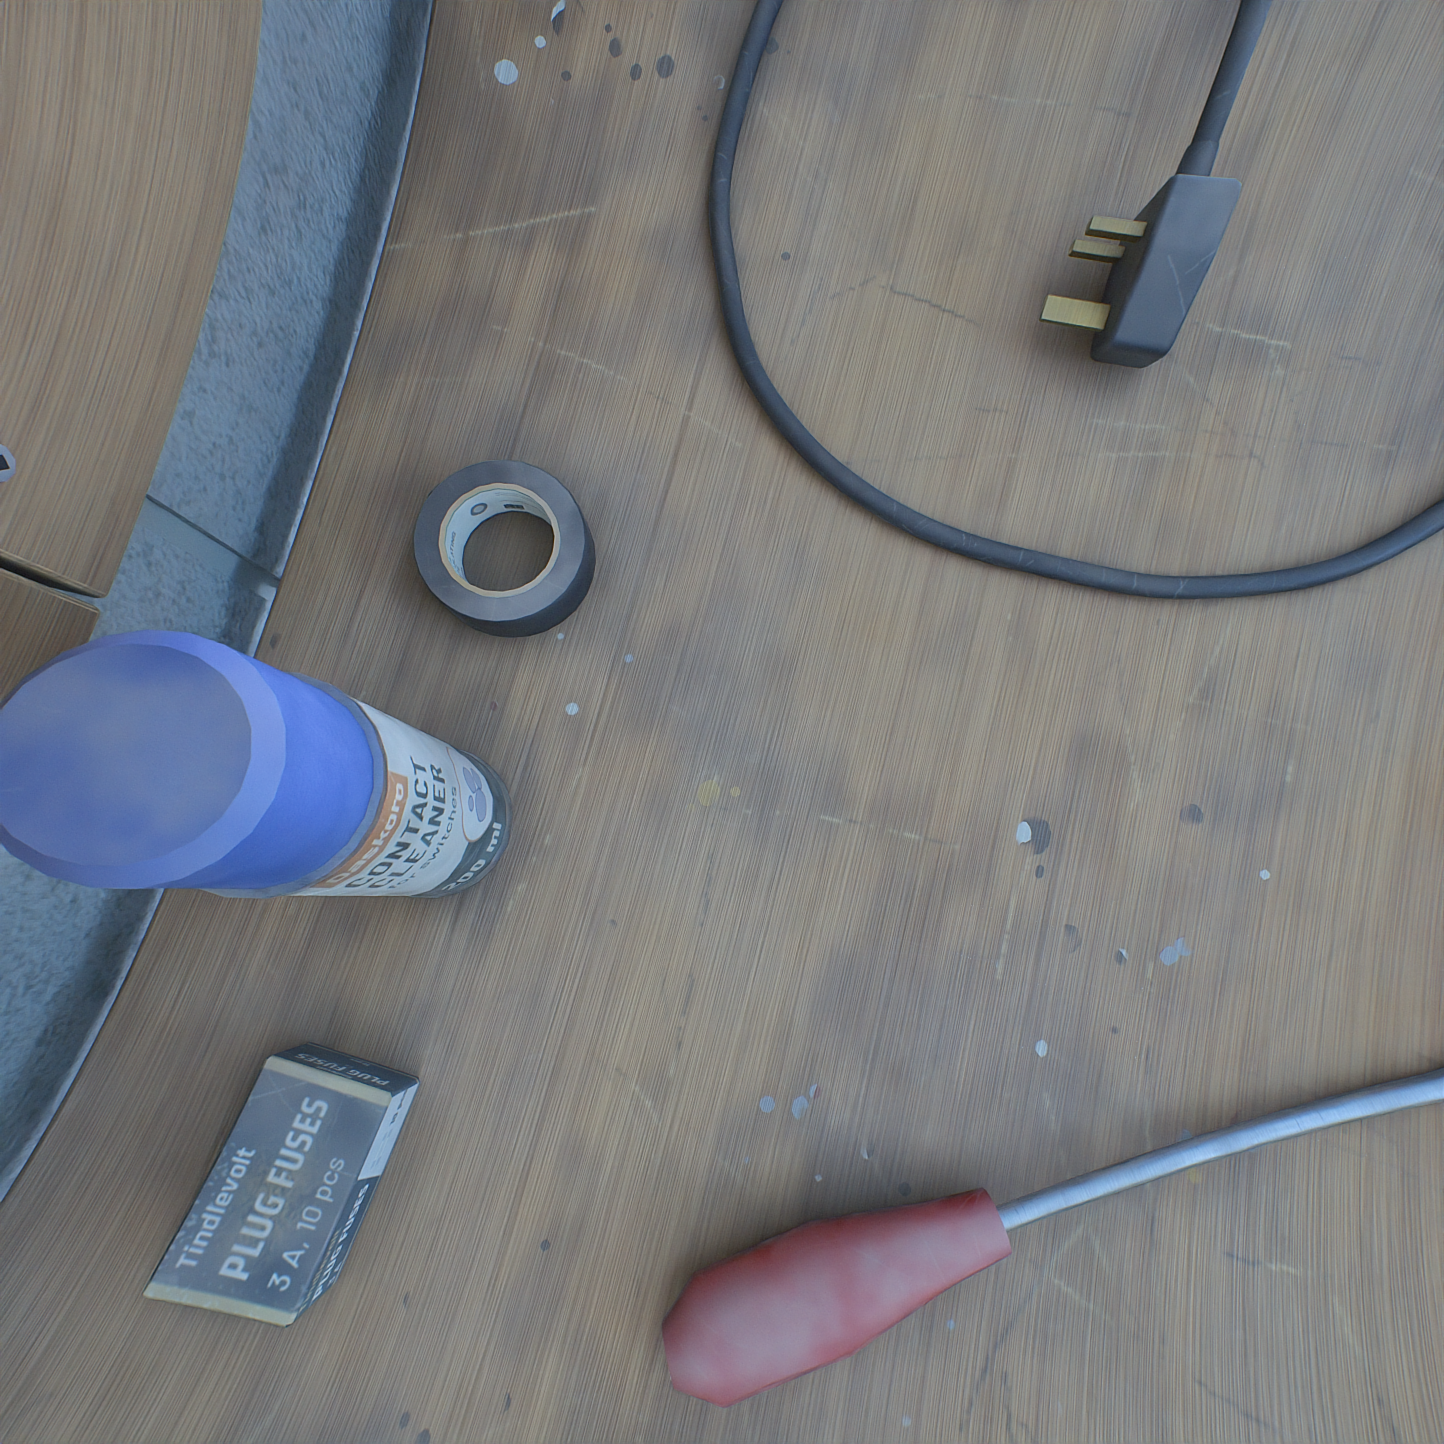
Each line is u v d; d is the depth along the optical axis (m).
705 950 0.311
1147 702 0.325
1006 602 0.331
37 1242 0.299
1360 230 0.353
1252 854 0.315
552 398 0.346
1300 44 0.364
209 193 0.281
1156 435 0.342
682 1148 0.300
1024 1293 0.293
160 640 0.176
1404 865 0.315
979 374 0.347
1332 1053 0.305
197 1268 0.273
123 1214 0.299
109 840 0.168
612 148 0.363
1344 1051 0.305
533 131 0.364
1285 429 0.342
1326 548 0.334
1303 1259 0.295
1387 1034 0.306
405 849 0.238
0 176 0.234
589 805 0.319
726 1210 0.297
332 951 0.312
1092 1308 0.292
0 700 0.249
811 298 0.353
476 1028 0.307
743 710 0.325
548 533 0.337
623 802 0.320
